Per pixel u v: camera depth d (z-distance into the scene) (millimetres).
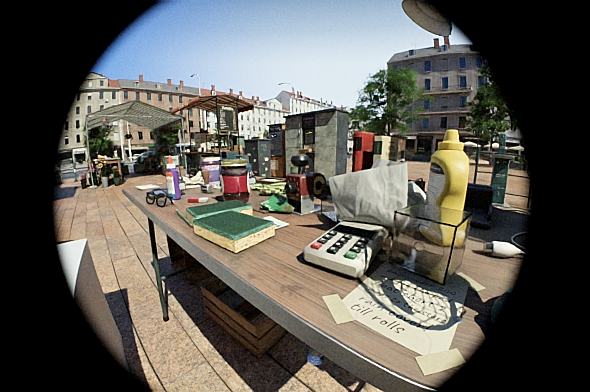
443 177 312
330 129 4991
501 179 3077
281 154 6492
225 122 4713
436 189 330
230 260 299
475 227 401
